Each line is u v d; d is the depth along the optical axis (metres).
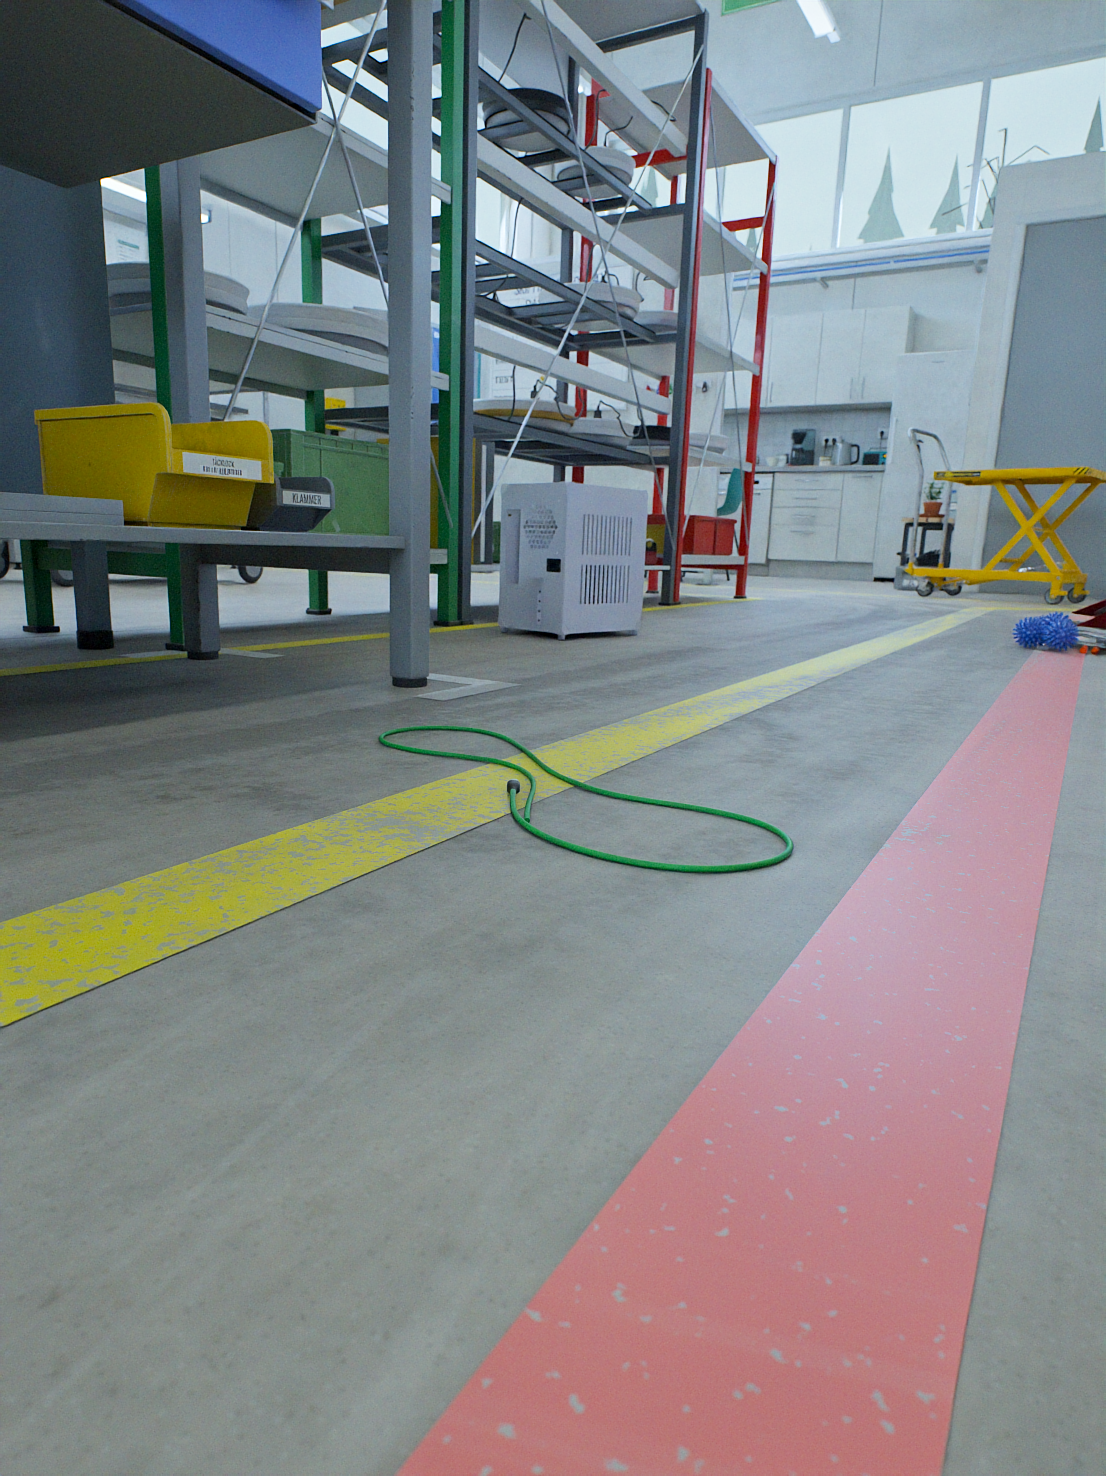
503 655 1.658
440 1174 0.292
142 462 1.009
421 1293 0.245
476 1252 0.260
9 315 1.330
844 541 7.603
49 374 1.391
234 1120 0.315
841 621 2.821
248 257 6.061
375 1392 0.216
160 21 0.815
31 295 1.352
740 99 7.965
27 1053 0.351
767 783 0.802
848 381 7.609
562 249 3.274
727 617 2.821
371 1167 0.294
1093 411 5.252
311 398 2.276
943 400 6.969
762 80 7.851
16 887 0.512
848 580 7.631
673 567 3.289
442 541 2.152
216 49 0.858
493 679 1.361
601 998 0.409
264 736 0.920
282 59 0.921
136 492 1.022
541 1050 0.366
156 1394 0.214
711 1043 0.375
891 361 7.422
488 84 2.265
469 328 2.097
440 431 2.103
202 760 0.814
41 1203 0.273
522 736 0.963
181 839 0.602
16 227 1.322
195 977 0.416
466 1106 0.328
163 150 1.072
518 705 1.148
